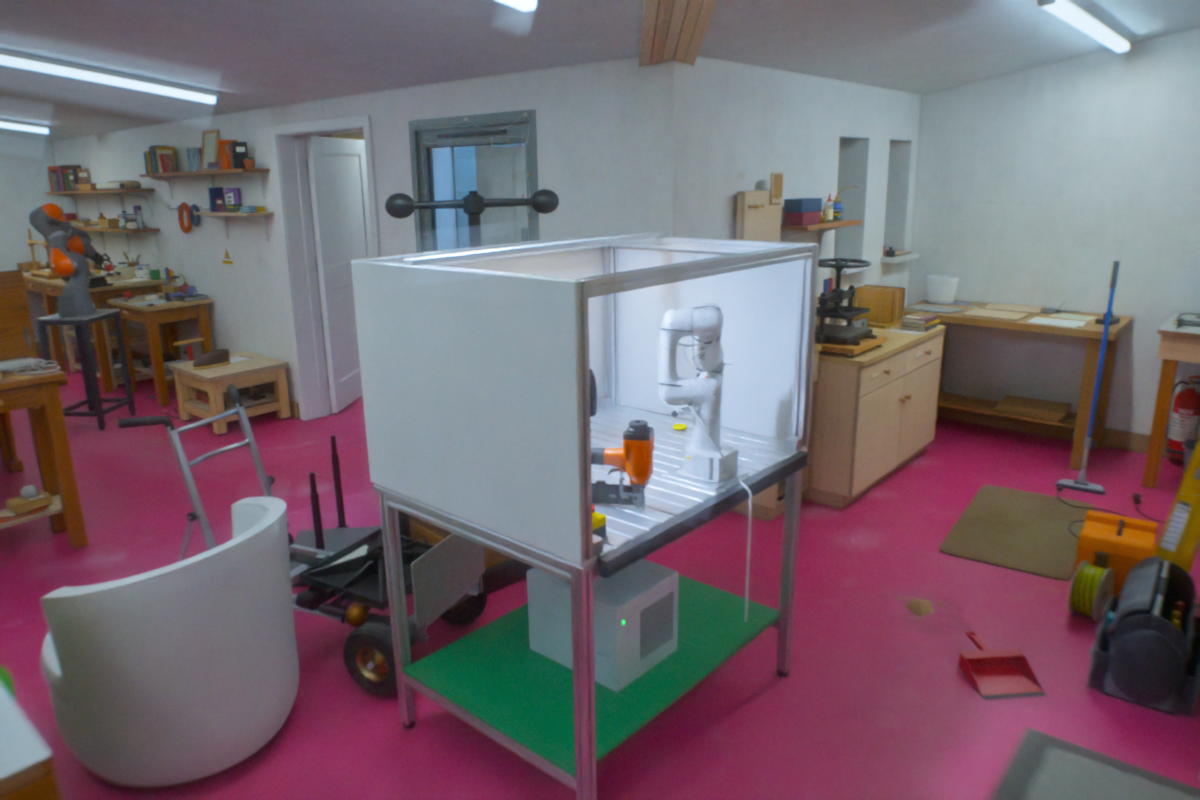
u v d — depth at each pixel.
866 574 3.622
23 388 3.715
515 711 2.376
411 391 2.215
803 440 2.669
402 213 3.352
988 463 4.936
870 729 2.611
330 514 4.379
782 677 2.898
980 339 5.576
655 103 3.534
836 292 4.281
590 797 2.129
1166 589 2.959
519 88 4.028
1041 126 5.058
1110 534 3.334
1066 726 2.584
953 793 2.322
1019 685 2.799
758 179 4.084
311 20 3.349
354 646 2.803
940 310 5.197
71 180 7.888
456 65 3.968
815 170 4.518
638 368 3.112
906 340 4.544
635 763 2.488
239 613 2.338
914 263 5.765
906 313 5.226
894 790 2.344
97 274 7.524
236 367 5.880
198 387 5.806
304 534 3.969
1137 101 4.694
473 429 2.070
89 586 2.172
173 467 5.129
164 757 2.296
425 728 2.663
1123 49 4.428
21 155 8.333
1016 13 3.589
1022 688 2.782
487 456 2.055
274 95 5.102
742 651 3.064
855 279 5.135
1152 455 4.455
